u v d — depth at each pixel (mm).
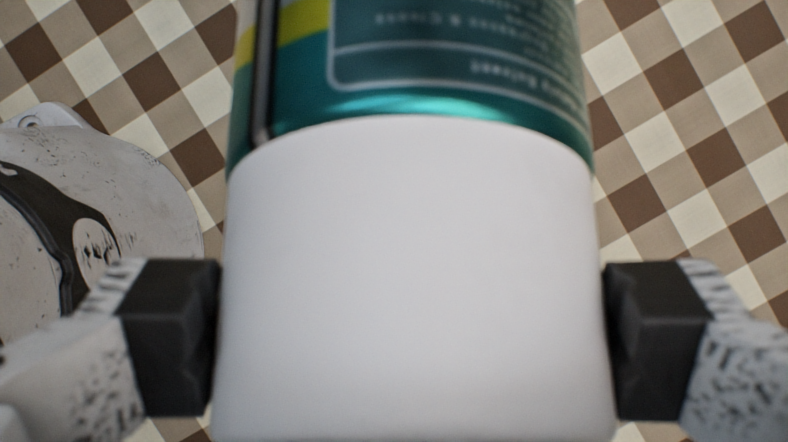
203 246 415
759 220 401
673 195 401
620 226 404
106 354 84
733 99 392
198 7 398
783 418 75
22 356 76
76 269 286
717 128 395
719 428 84
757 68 389
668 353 85
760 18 385
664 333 84
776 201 399
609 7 388
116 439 89
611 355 98
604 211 404
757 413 78
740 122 394
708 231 403
